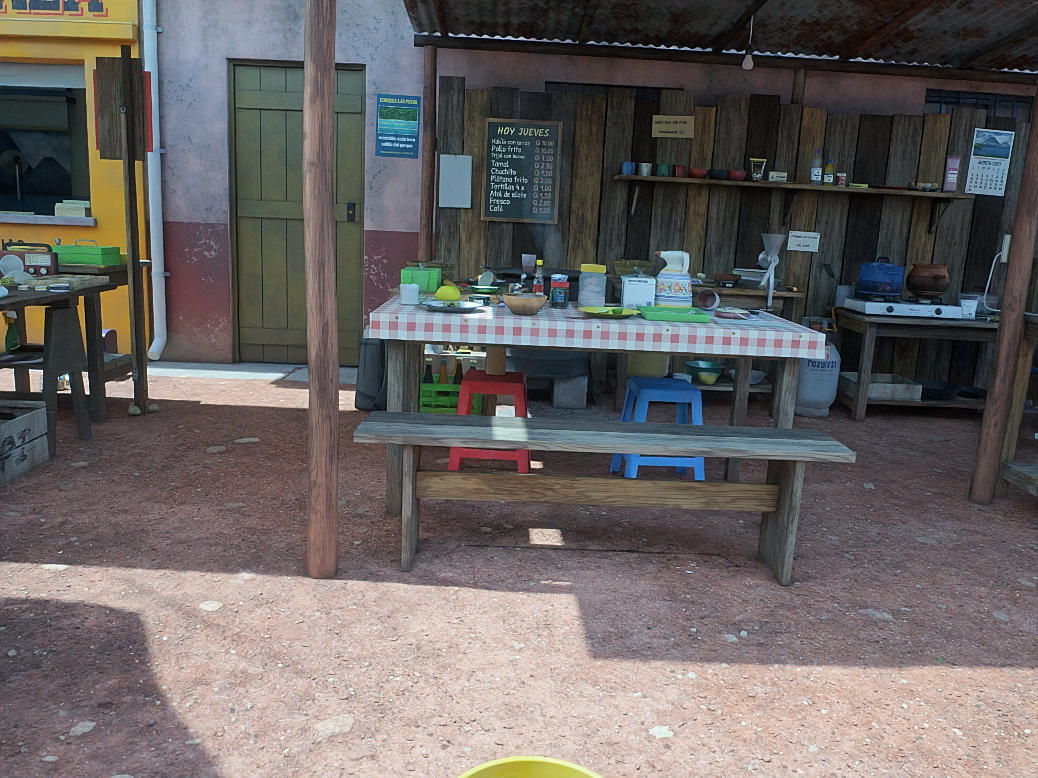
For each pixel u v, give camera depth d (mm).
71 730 1658
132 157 3905
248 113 5291
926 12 4338
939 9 4260
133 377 4071
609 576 2523
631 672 1992
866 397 4750
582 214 5144
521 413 3223
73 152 8688
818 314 5300
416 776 1584
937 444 4336
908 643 2191
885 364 5375
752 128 5052
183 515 2856
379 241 5406
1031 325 3306
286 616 2191
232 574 2417
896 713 1869
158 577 2375
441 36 4913
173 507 2923
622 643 2133
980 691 1967
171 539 2644
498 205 5109
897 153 5095
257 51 5146
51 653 1941
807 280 5252
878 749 1736
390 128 5253
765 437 2560
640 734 1751
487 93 4983
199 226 5366
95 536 2634
